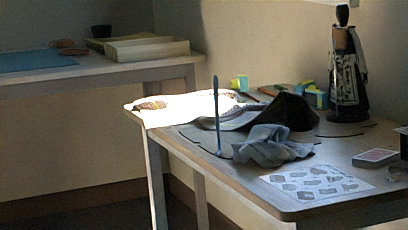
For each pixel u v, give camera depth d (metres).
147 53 3.183
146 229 3.644
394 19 2.087
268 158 1.796
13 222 3.792
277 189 1.648
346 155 1.857
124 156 3.982
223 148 1.940
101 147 3.920
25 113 3.722
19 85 3.000
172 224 3.691
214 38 3.233
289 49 2.656
